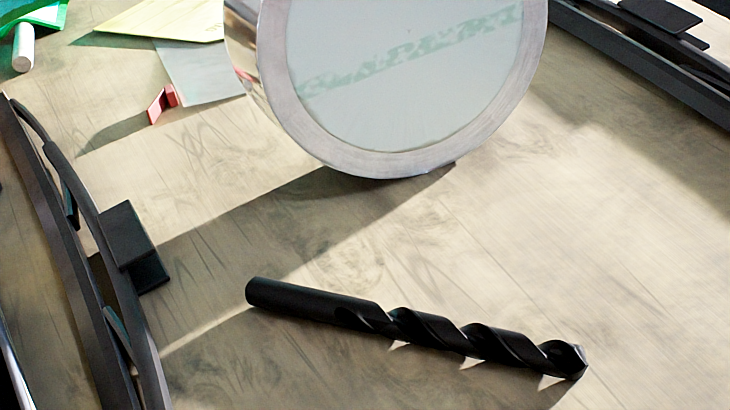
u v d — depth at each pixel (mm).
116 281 582
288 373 521
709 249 530
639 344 488
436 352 512
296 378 517
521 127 654
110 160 725
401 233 593
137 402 514
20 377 503
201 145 716
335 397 501
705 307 498
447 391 490
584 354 476
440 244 578
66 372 555
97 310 574
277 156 685
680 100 642
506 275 546
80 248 624
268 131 712
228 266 601
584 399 468
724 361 468
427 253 574
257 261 599
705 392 456
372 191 631
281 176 665
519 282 540
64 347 572
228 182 672
